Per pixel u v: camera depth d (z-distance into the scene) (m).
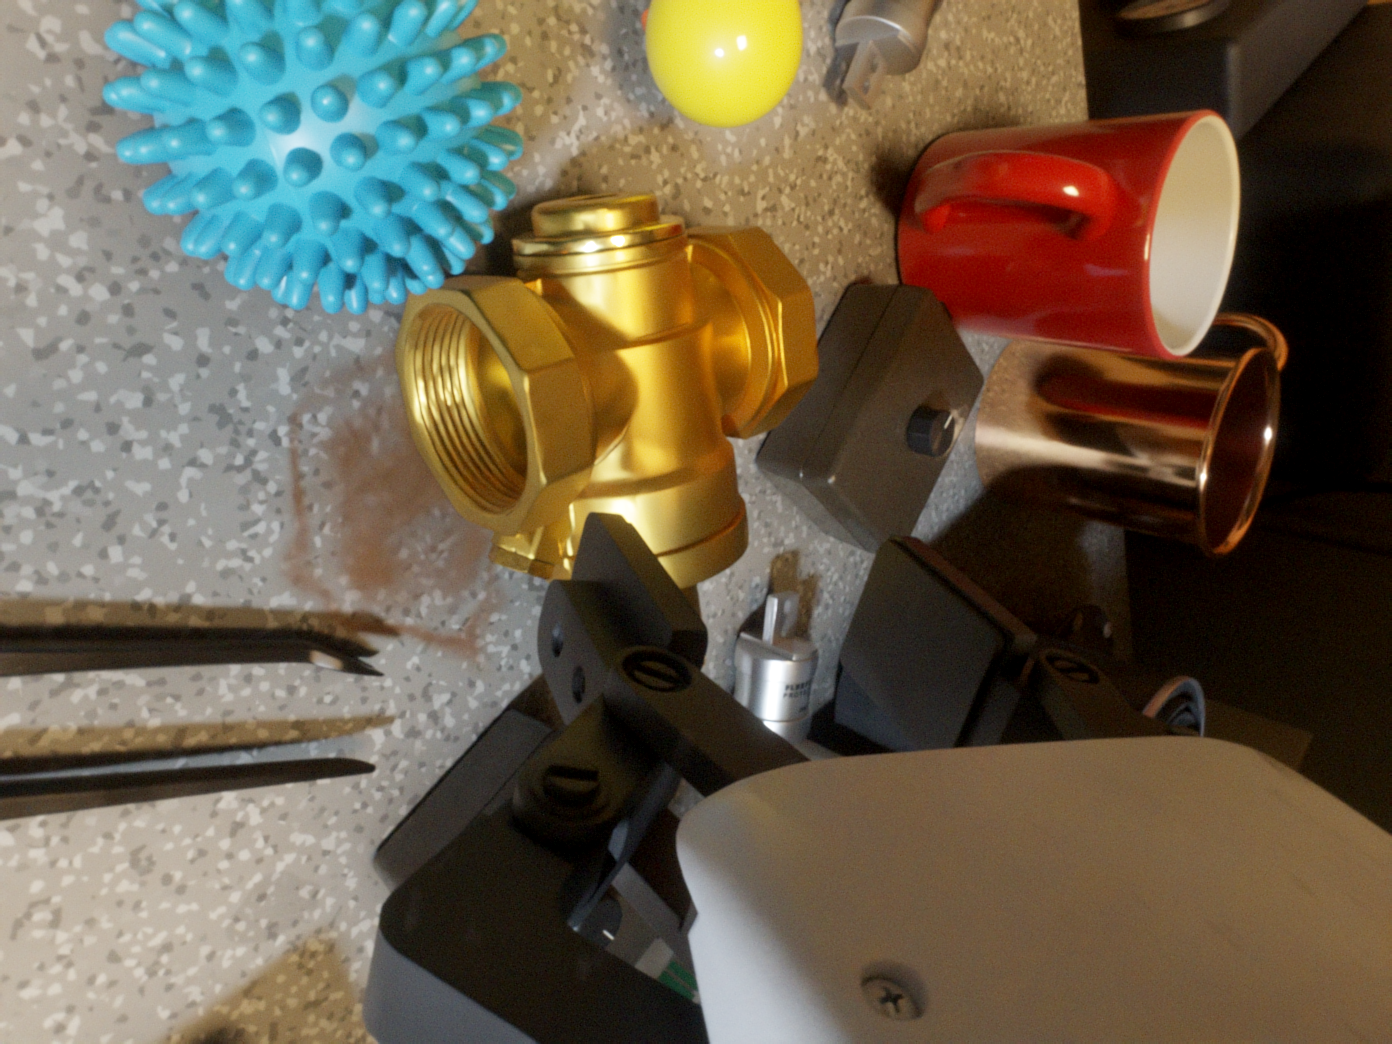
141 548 0.194
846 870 0.087
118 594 0.193
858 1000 0.074
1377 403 0.533
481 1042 0.082
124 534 0.192
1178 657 0.655
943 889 0.086
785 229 0.311
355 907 0.248
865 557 0.383
